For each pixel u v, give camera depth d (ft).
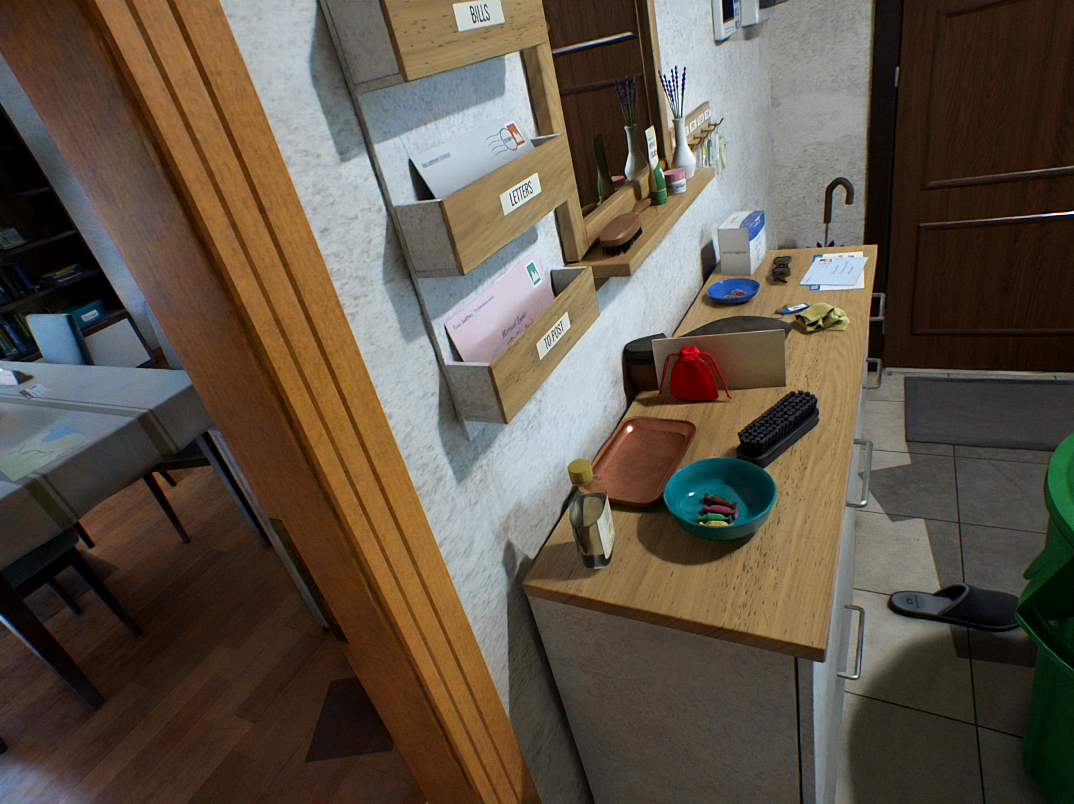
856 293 4.415
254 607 7.424
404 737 2.582
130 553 8.965
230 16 1.526
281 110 1.661
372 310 1.991
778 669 2.357
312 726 5.852
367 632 2.193
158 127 1.353
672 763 3.046
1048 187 6.950
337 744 5.635
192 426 7.100
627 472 3.254
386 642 2.169
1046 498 3.395
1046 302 7.524
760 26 6.876
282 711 6.070
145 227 1.518
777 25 7.219
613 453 3.415
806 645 2.211
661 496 2.988
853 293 4.425
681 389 3.671
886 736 4.698
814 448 3.098
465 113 2.314
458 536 2.458
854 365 3.646
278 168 1.592
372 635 2.189
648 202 3.439
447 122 2.226
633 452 3.389
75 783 5.916
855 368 3.617
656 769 3.143
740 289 4.826
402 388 2.133
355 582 2.029
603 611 2.609
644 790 3.314
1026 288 7.534
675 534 2.807
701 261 5.284
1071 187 6.871
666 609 2.470
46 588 8.686
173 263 1.546
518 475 2.835
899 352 8.562
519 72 2.669
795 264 5.082
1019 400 7.579
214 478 10.301
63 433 6.631
